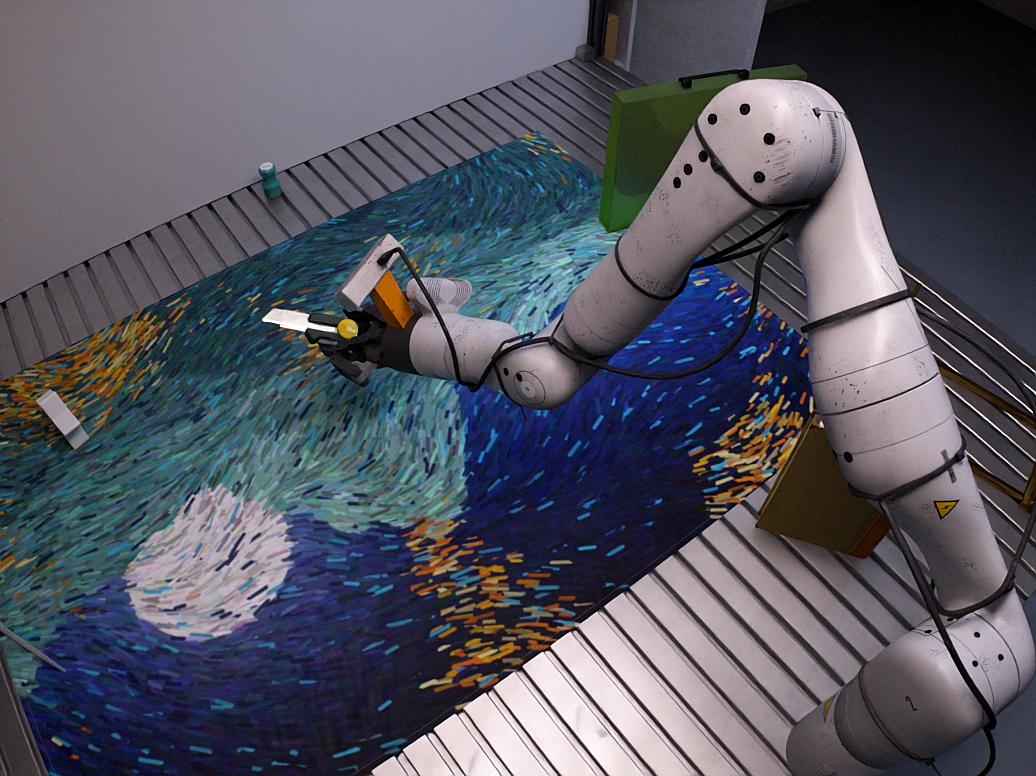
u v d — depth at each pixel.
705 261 0.635
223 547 0.897
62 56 0.969
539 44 1.520
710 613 0.855
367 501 0.940
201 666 0.806
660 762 0.753
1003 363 0.514
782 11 3.487
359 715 0.780
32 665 0.793
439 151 1.385
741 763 0.751
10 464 0.960
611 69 1.577
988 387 1.061
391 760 0.753
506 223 1.260
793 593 0.881
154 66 1.070
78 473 0.955
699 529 0.921
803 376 1.068
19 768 0.720
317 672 0.808
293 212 1.279
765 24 3.386
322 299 1.151
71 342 1.097
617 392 1.048
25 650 0.803
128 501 0.932
